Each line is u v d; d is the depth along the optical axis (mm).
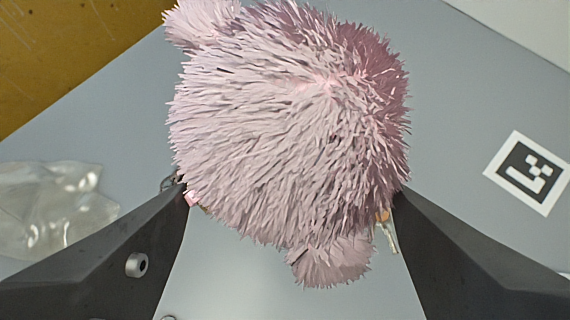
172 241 112
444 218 97
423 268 102
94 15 948
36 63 910
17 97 929
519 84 597
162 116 571
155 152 546
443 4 667
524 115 574
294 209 93
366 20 652
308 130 82
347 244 108
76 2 890
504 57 619
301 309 459
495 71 608
